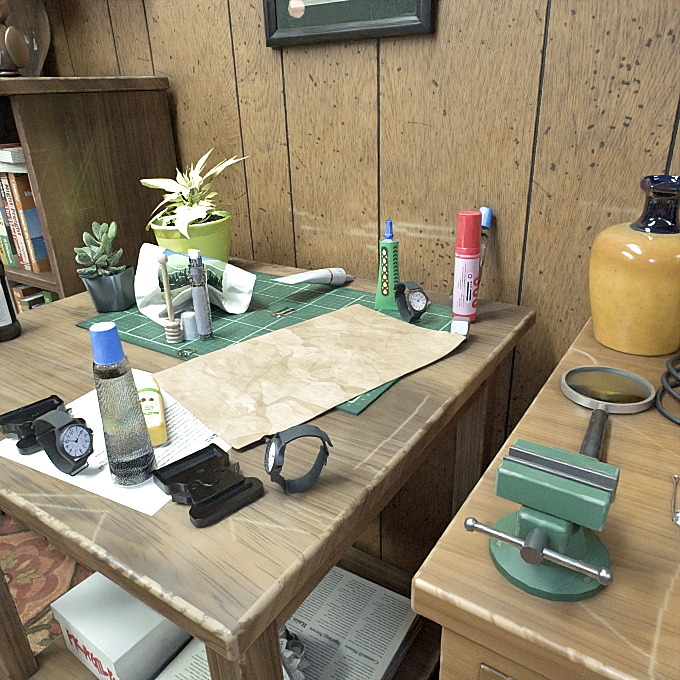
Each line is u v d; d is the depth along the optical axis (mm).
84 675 880
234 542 393
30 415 538
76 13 1111
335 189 923
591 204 718
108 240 777
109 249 789
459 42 736
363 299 819
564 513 311
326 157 911
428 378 600
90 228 961
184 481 439
